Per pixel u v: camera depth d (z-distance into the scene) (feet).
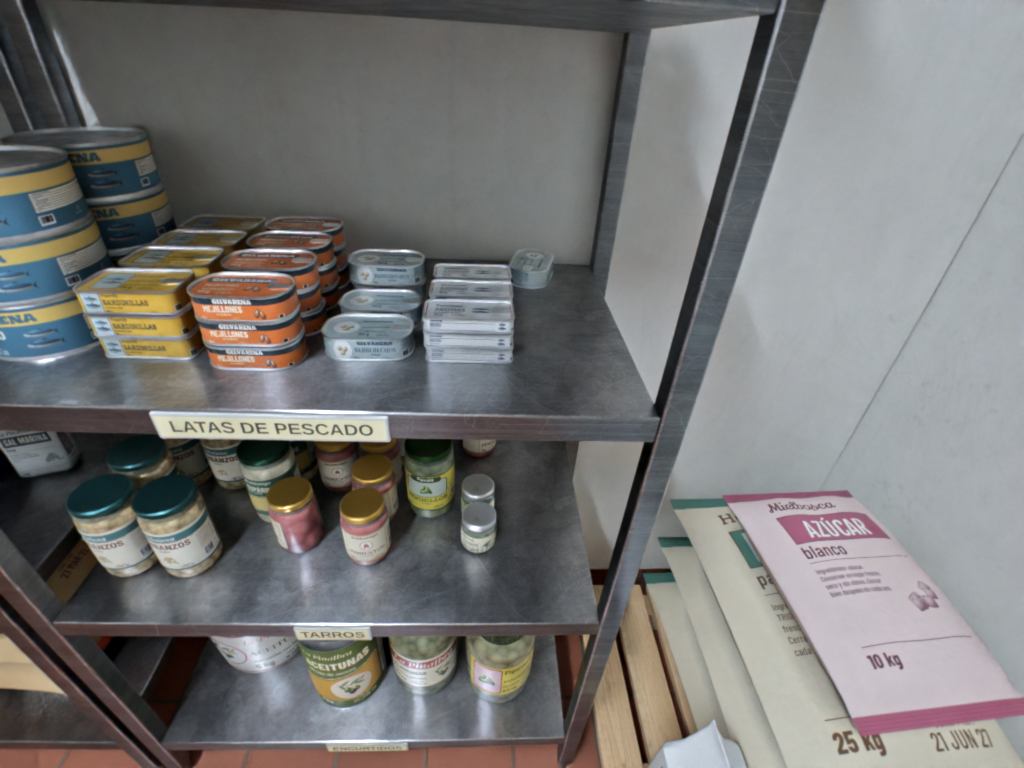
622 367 1.949
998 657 2.650
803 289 3.068
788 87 1.123
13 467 3.027
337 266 2.347
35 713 3.144
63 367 1.728
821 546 2.774
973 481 2.834
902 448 3.337
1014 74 2.419
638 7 1.140
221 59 2.258
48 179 1.594
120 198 2.004
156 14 2.148
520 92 2.393
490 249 2.840
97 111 2.351
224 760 3.490
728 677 3.061
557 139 2.521
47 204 1.604
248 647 3.219
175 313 1.713
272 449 2.616
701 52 2.326
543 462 3.363
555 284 2.609
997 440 2.703
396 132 2.471
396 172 2.579
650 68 2.356
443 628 2.395
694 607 3.515
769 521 2.992
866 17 2.265
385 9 1.757
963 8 2.254
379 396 1.697
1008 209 2.664
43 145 1.798
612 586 2.247
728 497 3.294
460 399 1.710
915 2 2.236
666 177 2.651
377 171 2.572
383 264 2.200
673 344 1.597
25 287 1.633
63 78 2.242
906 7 2.247
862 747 2.291
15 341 1.704
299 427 1.625
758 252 2.917
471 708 3.360
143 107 2.352
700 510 3.618
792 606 2.641
